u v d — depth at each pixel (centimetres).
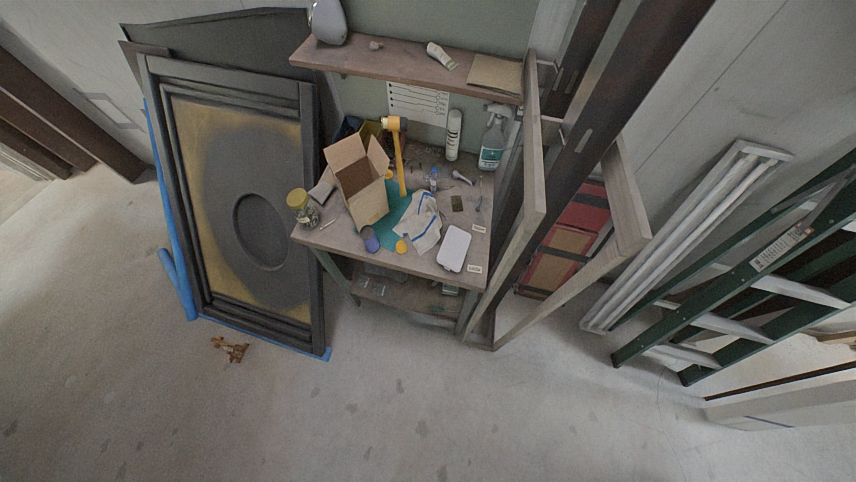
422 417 140.9
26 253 179.4
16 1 114.2
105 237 188.5
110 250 183.2
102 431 130.6
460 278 86.0
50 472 121.3
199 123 114.5
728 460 133.8
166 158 122.2
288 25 92.3
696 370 142.8
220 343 153.2
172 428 133.0
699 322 111.6
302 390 144.9
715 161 94.2
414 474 128.4
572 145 63.8
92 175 218.7
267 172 116.1
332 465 128.8
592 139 60.8
